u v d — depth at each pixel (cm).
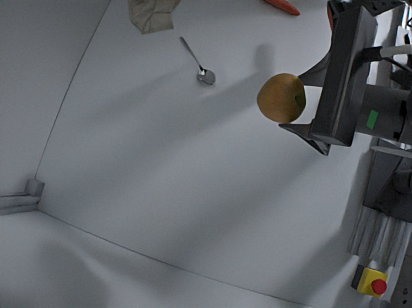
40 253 44.6
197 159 69.4
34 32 49.5
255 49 72.0
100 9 70.5
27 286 33.0
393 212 63.3
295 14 71.5
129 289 45.4
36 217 61.9
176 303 46.4
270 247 67.3
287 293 66.1
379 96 24.2
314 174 68.9
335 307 65.6
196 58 71.8
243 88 71.0
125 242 67.5
